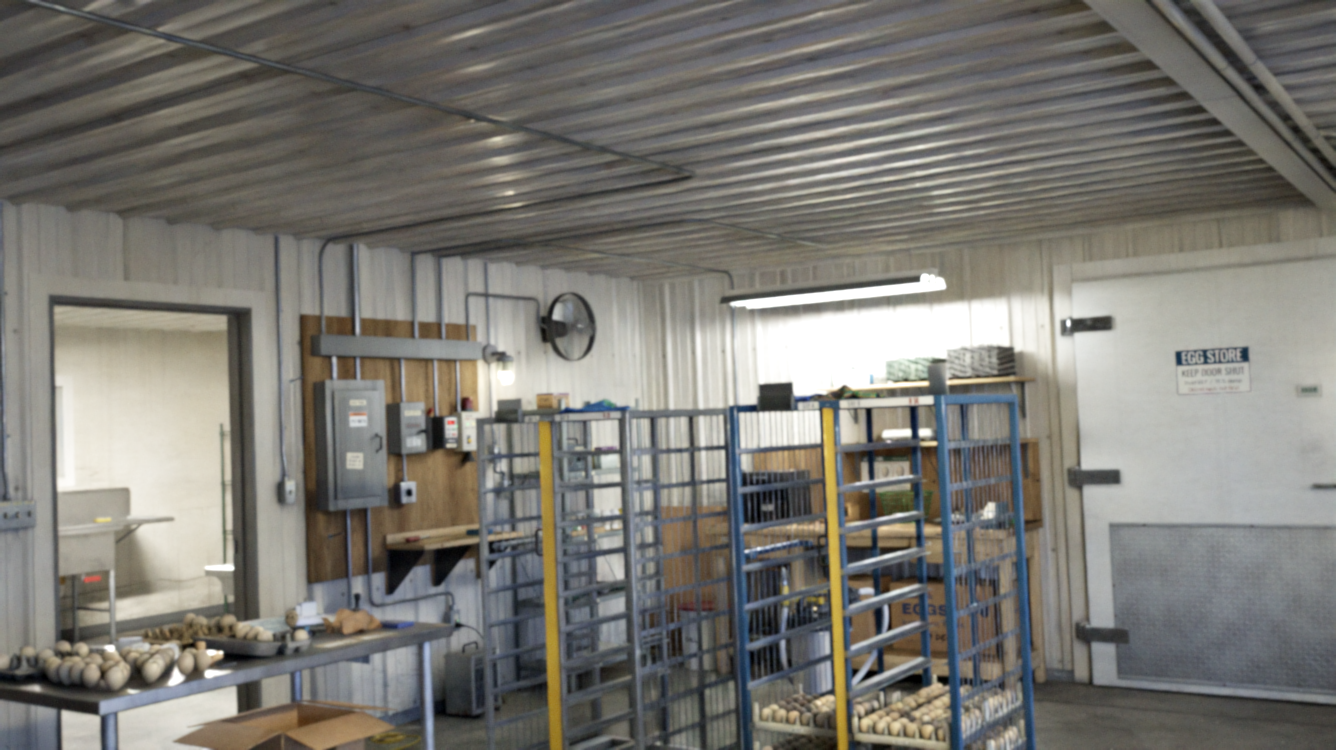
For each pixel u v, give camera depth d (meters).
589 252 6.789
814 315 7.715
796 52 3.375
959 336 7.192
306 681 5.975
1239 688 6.219
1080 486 6.764
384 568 6.368
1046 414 6.907
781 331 7.843
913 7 3.041
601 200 5.455
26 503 4.845
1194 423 6.353
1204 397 6.328
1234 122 4.142
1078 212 6.238
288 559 5.929
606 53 3.294
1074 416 6.787
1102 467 6.605
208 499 10.700
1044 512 6.902
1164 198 6.001
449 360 6.837
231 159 4.378
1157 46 3.234
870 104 3.892
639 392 8.320
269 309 5.922
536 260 7.290
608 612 7.931
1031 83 3.792
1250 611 6.194
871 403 3.805
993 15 3.122
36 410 4.947
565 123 3.977
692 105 3.885
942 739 3.688
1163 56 3.329
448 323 6.847
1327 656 6.002
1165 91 3.955
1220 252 6.387
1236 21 3.158
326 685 6.066
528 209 5.540
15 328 4.921
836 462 3.884
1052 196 5.818
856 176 5.145
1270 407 6.158
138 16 2.884
